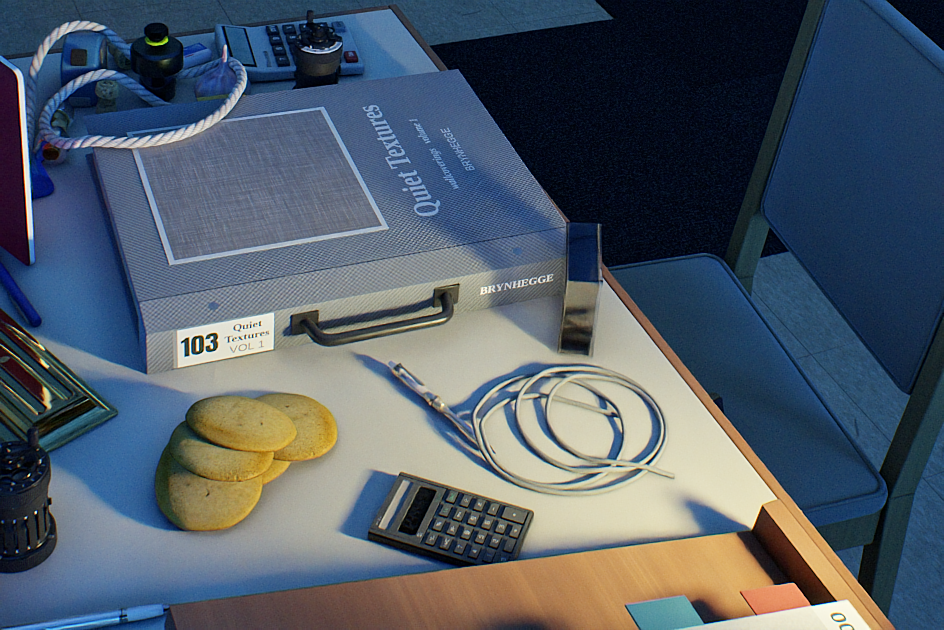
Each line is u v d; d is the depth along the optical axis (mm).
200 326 1250
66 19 3267
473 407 1261
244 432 1152
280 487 1160
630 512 1178
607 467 1207
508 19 3493
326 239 1360
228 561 1093
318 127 1520
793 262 2777
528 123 3090
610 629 1012
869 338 1677
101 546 1092
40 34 3199
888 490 1643
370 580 980
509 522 1146
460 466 1201
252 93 1658
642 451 1238
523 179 1480
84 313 1311
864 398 2467
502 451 1220
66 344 1274
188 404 1228
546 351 1334
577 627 1003
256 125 1511
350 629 936
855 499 1608
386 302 1323
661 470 1213
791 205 1824
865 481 1628
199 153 1456
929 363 1586
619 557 1081
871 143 1677
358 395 1259
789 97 1843
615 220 2822
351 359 1297
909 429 1613
